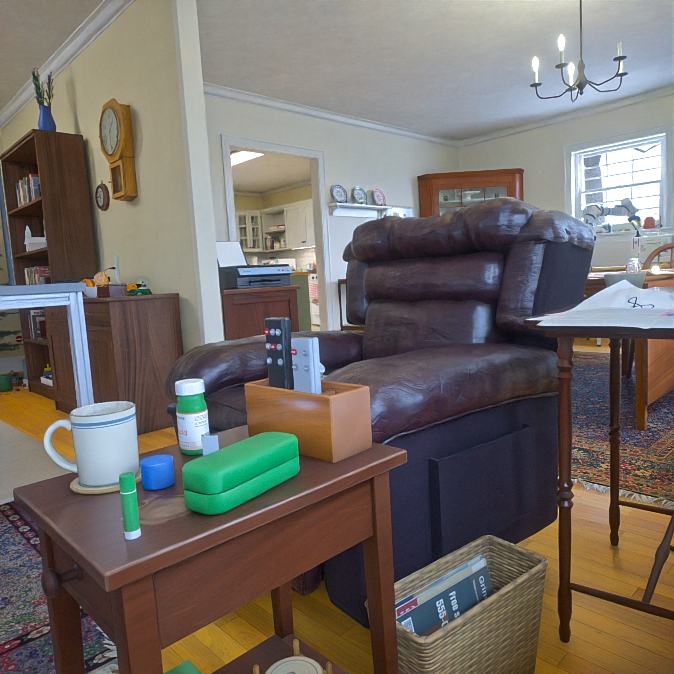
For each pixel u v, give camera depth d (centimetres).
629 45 452.7
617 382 149.4
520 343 164.5
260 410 86.0
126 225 366.3
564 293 151.9
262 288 343.6
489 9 375.5
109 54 354.5
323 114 582.4
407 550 114.5
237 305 334.0
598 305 115.5
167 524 59.3
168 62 302.2
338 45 419.7
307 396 77.7
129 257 368.8
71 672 74.8
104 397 314.2
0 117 535.6
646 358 251.5
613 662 111.3
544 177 681.4
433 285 168.9
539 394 138.4
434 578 107.0
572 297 154.8
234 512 61.4
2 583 154.6
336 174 604.4
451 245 165.4
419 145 704.4
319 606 136.0
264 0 346.1
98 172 389.8
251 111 523.6
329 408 74.9
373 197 647.7
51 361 377.3
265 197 1094.0
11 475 178.4
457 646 90.4
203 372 162.0
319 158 585.0
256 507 62.4
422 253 177.0
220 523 58.8
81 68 389.9
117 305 293.6
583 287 157.4
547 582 140.6
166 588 56.9
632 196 619.9
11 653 124.2
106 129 348.8
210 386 162.4
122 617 53.5
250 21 372.9
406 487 113.4
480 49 443.1
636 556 150.5
